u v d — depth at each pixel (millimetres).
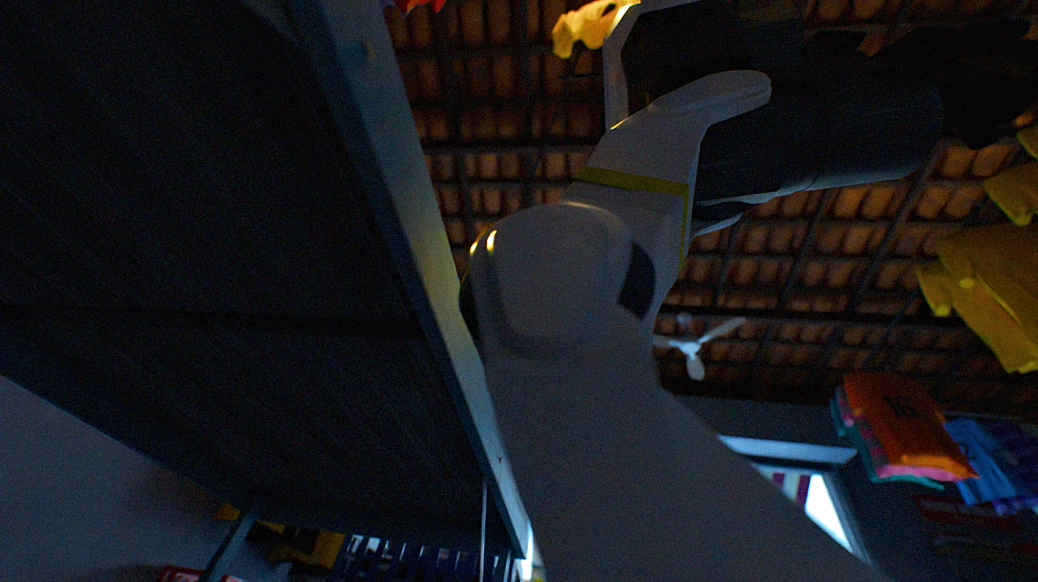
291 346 522
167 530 1792
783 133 422
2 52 292
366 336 472
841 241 3431
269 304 463
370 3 232
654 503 160
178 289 469
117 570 1602
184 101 298
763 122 418
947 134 2664
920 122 407
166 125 315
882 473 2421
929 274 2008
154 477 1725
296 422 699
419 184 304
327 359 532
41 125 332
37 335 609
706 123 391
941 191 3001
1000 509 3057
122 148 337
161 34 266
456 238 3937
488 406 535
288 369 567
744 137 424
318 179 329
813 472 4166
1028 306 1576
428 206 322
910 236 3238
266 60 268
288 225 371
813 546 149
